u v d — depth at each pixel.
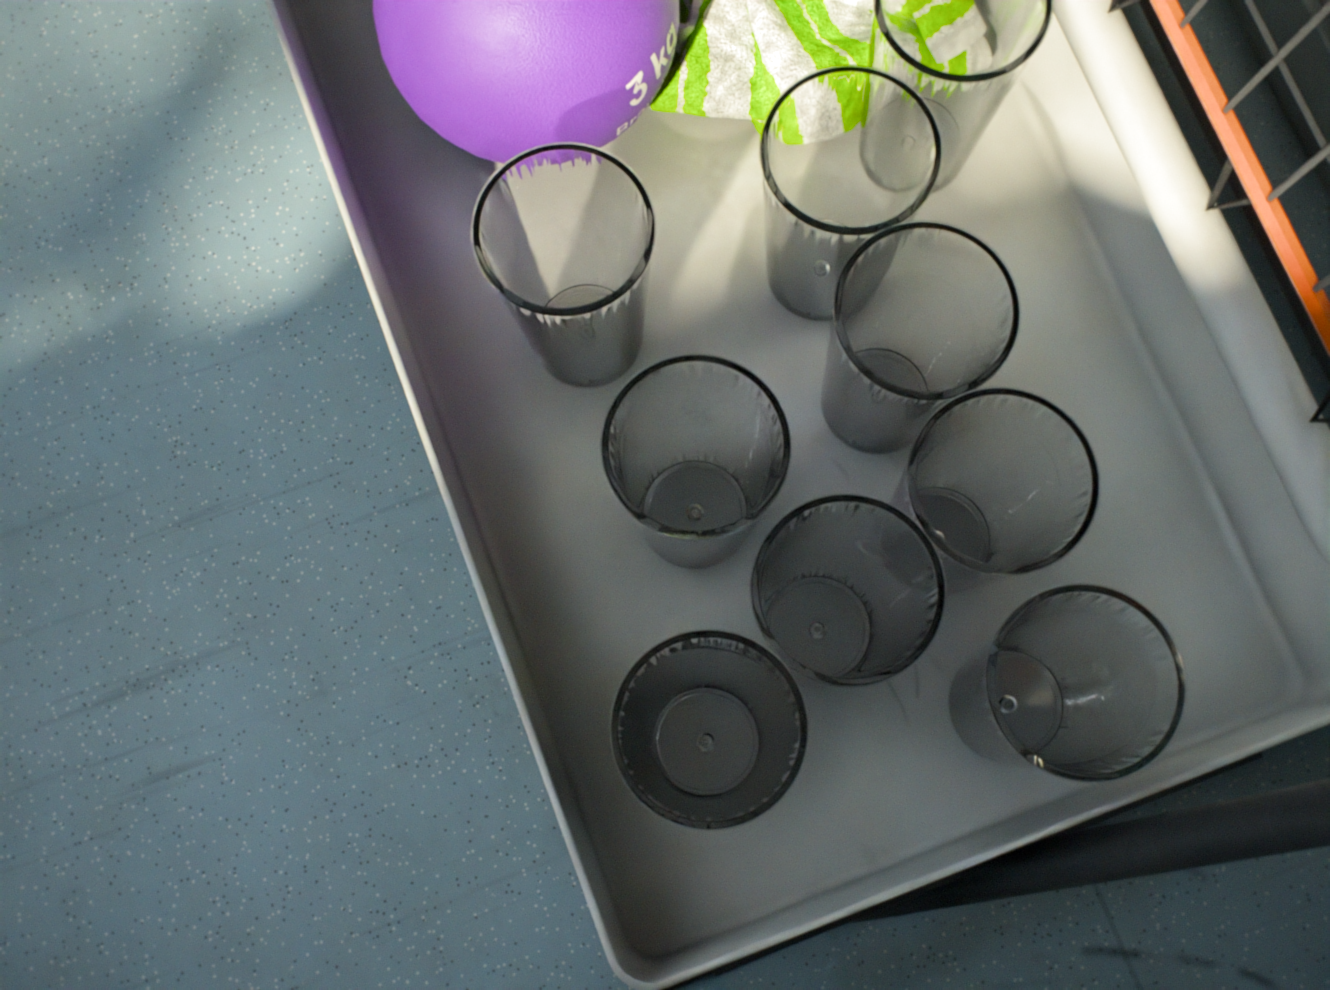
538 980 1.012
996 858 0.739
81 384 1.109
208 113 1.154
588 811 0.767
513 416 0.814
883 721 0.776
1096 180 0.798
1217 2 1.161
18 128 1.154
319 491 1.088
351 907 1.025
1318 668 0.753
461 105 0.735
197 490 1.090
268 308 1.119
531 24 0.703
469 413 0.815
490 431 0.813
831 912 0.655
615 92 0.742
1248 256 1.116
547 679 0.783
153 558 1.079
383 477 1.090
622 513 0.802
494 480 0.807
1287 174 1.130
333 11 0.869
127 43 1.168
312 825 1.037
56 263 1.130
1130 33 0.682
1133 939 1.012
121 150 1.149
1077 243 0.831
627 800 0.769
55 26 1.172
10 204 1.140
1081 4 0.683
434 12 0.710
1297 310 1.072
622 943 0.712
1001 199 0.837
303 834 1.036
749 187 0.841
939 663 0.782
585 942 1.017
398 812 1.038
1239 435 0.744
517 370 0.820
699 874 0.761
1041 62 0.812
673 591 0.792
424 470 1.090
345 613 1.069
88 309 1.121
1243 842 0.588
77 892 1.030
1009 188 0.838
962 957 1.011
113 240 1.133
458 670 1.059
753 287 0.828
